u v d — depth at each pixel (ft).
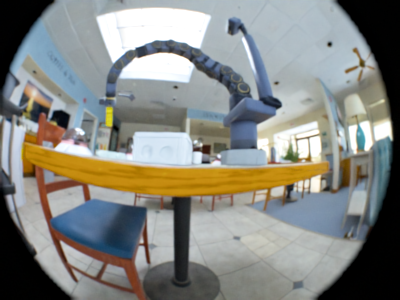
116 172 0.345
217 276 1.397
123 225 1.108
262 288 0.764
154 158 0.684
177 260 1.236
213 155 22.936
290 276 0.742
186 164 0.722
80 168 0.312
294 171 0.504
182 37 7.087
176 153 0.682
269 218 3.898
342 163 4.148
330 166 5.973
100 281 0.441
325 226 1.699
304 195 5.661
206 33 4.725
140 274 1.247
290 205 4.732
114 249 0.667
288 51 4.555
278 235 2.509
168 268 1.561
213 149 23.139
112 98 1.233
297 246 1.610
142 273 1.294
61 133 1.161
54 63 3.127
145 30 6.165
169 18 5.365
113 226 1.010
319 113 9.685
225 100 12.032
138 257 1.786
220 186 0.410
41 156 0.250
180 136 0.695
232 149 1.175
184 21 5.608
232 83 1.359
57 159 0.284
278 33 3.648
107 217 1.168
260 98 1.060
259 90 1.085
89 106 9.615
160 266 1.598
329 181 5.773
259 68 1.083
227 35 4.729
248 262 1.697
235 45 5.334
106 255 0.627
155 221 3.939
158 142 0.700
